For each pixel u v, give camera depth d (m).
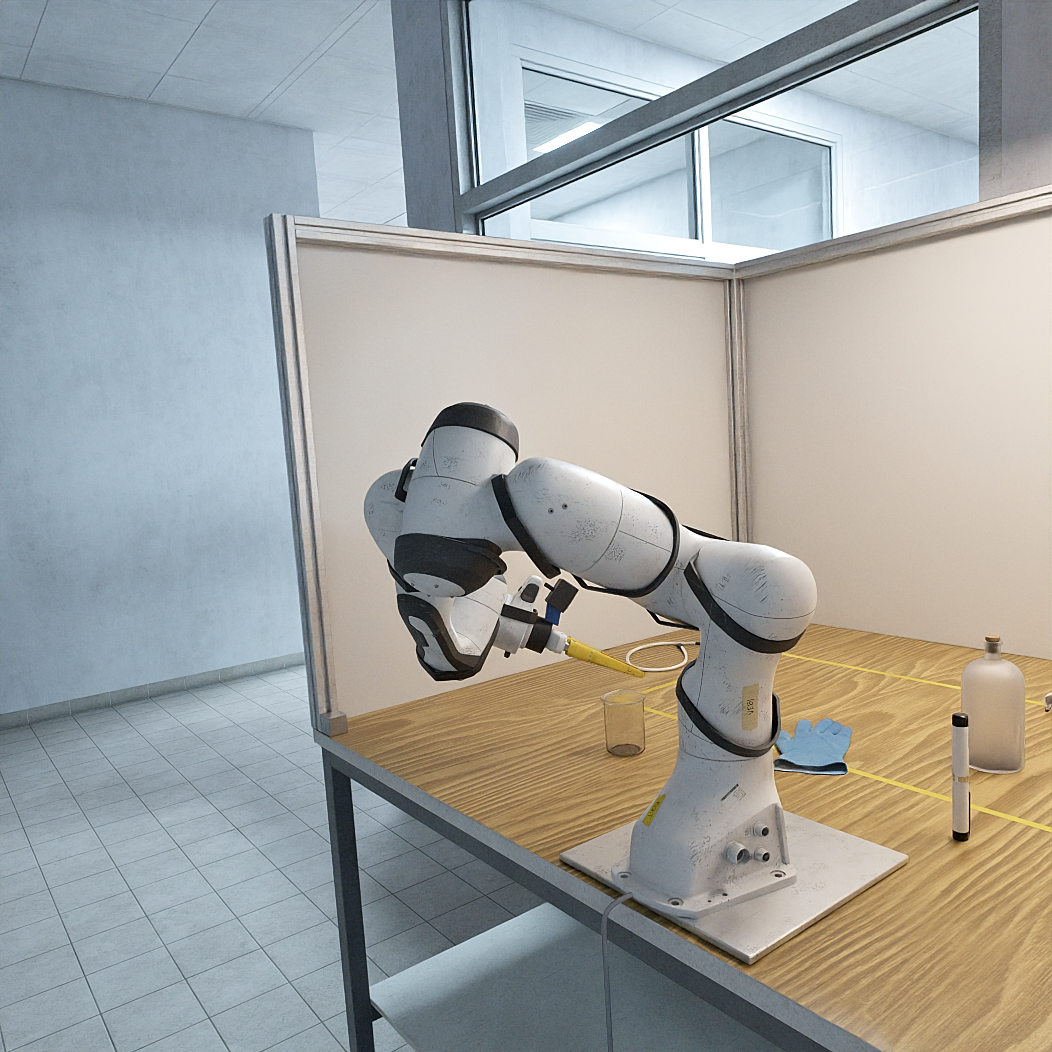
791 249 2.131
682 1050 1.525
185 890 2.666
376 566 1.729
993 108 1.804
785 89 2.274
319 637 1.630
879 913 0.923
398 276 1.722
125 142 4.642
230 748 3.938
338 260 1.643
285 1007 2.073
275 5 3.768
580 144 2.807
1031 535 1.803
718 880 0.956
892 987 0.803
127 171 4.656
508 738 1.535
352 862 1.679
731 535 2.388
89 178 4.548
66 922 2.522
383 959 2.242
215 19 3.858
